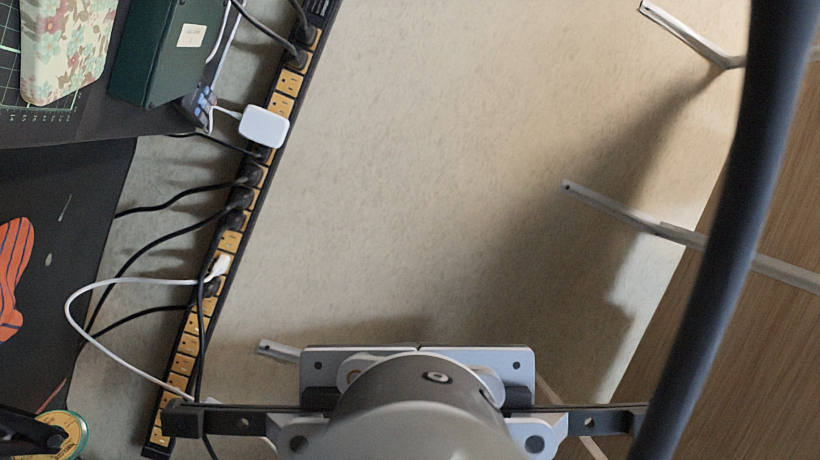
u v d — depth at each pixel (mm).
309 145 690
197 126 603
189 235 684
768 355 539
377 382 127
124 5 319
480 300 785
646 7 738
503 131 737
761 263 592
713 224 66
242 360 732
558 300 811
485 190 750
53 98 257
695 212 827
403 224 737
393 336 769
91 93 326
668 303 734
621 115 767
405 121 707
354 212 720
